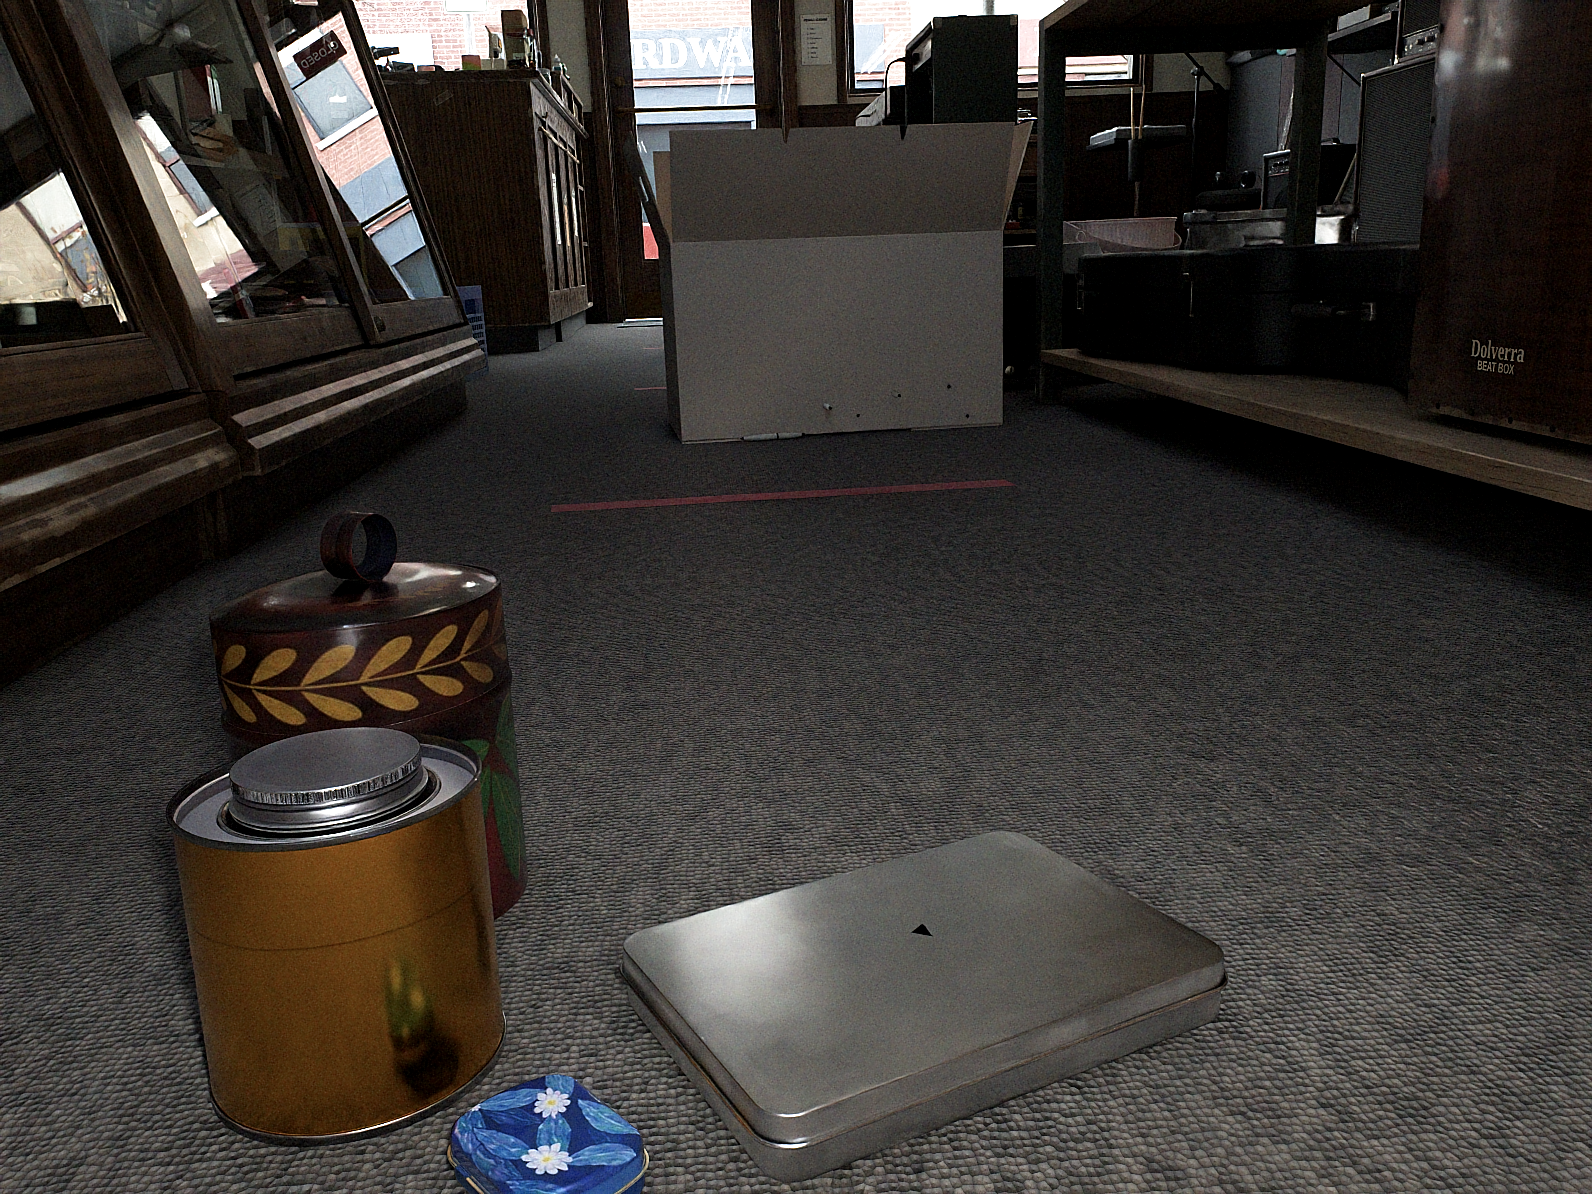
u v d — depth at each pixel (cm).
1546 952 53.2
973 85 378.5
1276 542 126.7
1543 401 109.7
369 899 42.8
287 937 42.4
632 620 107.8
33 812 73.3
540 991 52.9
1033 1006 45.9
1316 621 100.0
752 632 102.9
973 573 119.1
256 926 42.4
